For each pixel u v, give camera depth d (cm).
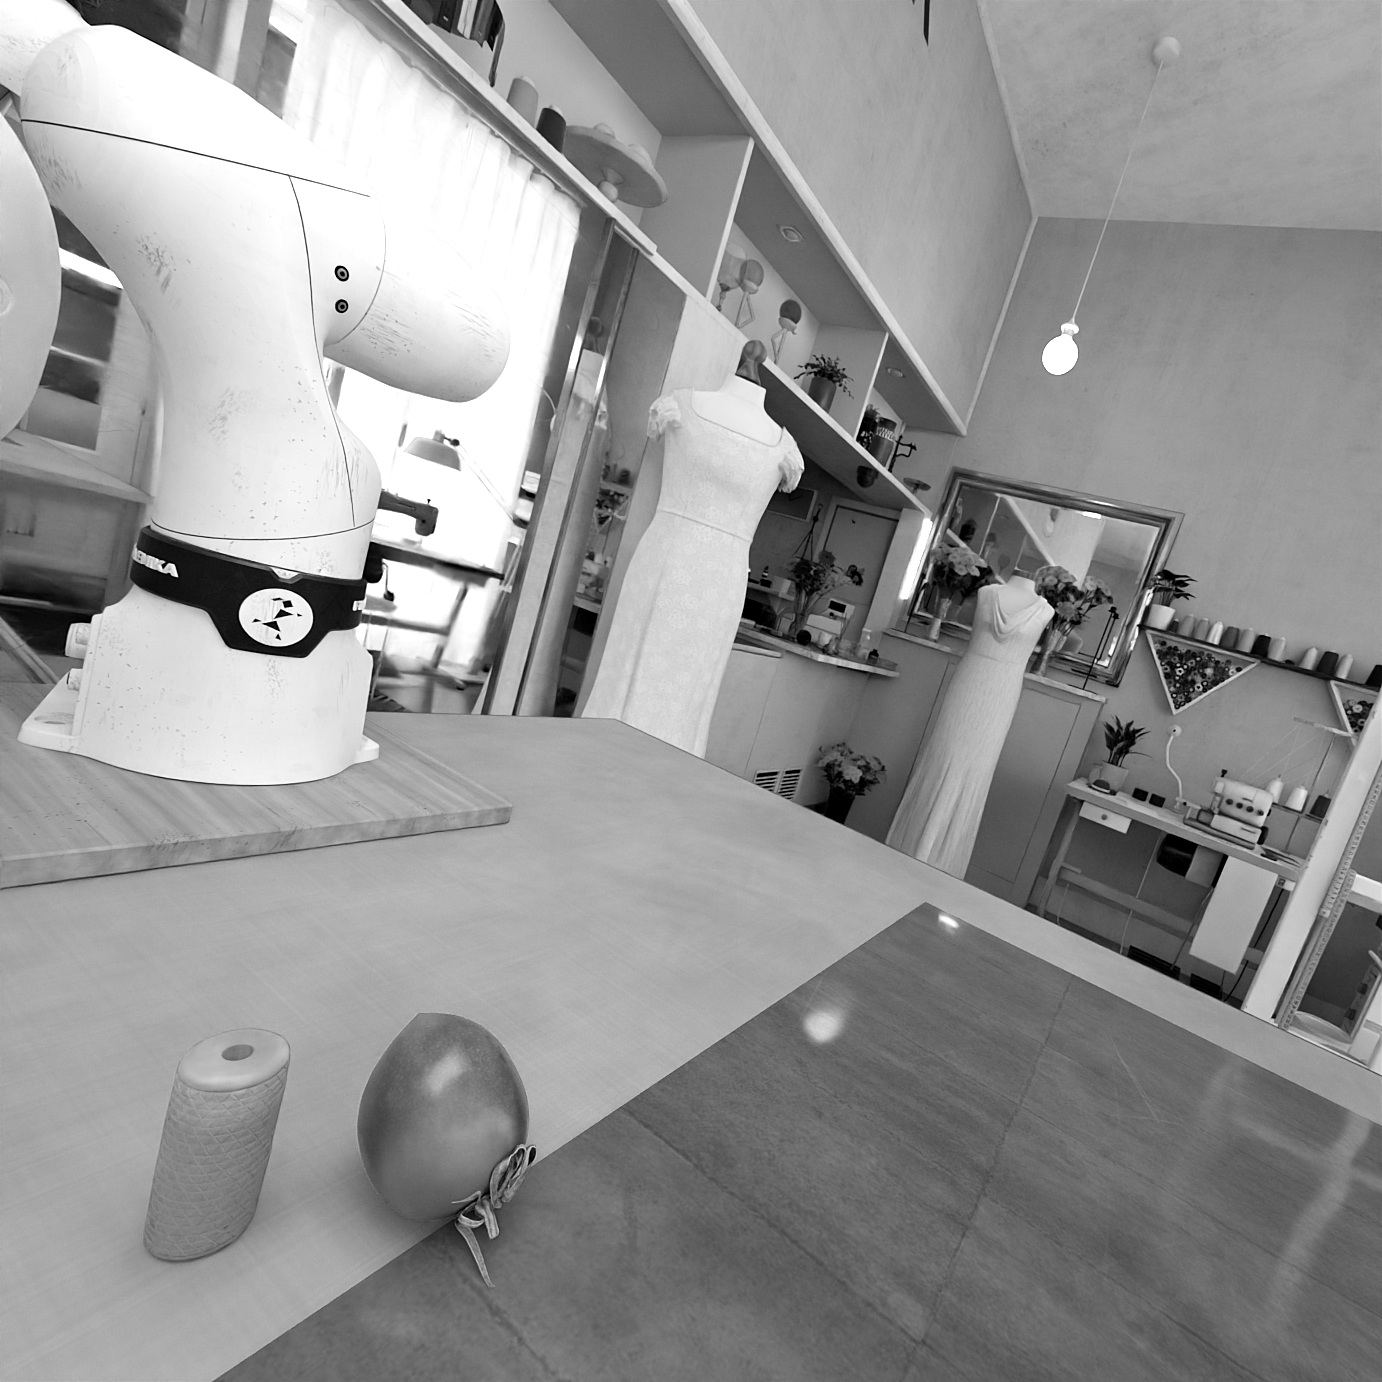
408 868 44.3
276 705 45.1
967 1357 24.6
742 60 183.1
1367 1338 31.5
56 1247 19.3
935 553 378.1
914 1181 31.9
